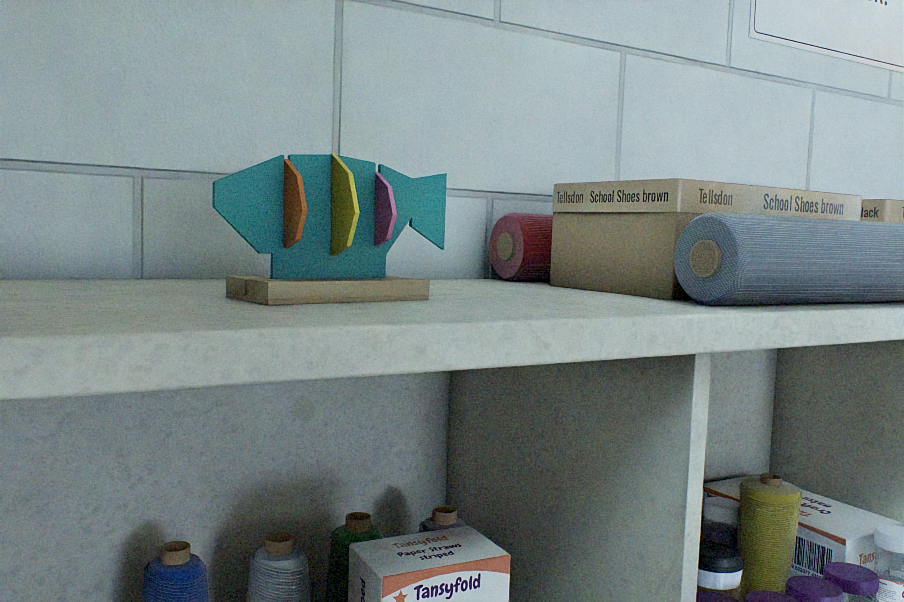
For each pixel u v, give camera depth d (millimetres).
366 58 881
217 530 829
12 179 718
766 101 1220
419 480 949
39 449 737
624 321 569
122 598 786
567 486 775
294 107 844
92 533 767
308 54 847
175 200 791
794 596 888
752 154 1214
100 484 767
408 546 648
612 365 720
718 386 1202
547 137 1016
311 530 883
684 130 1137
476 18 948
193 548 818
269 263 845
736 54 1178
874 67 1350
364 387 901
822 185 1307
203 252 809
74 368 388
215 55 798
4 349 372
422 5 910
